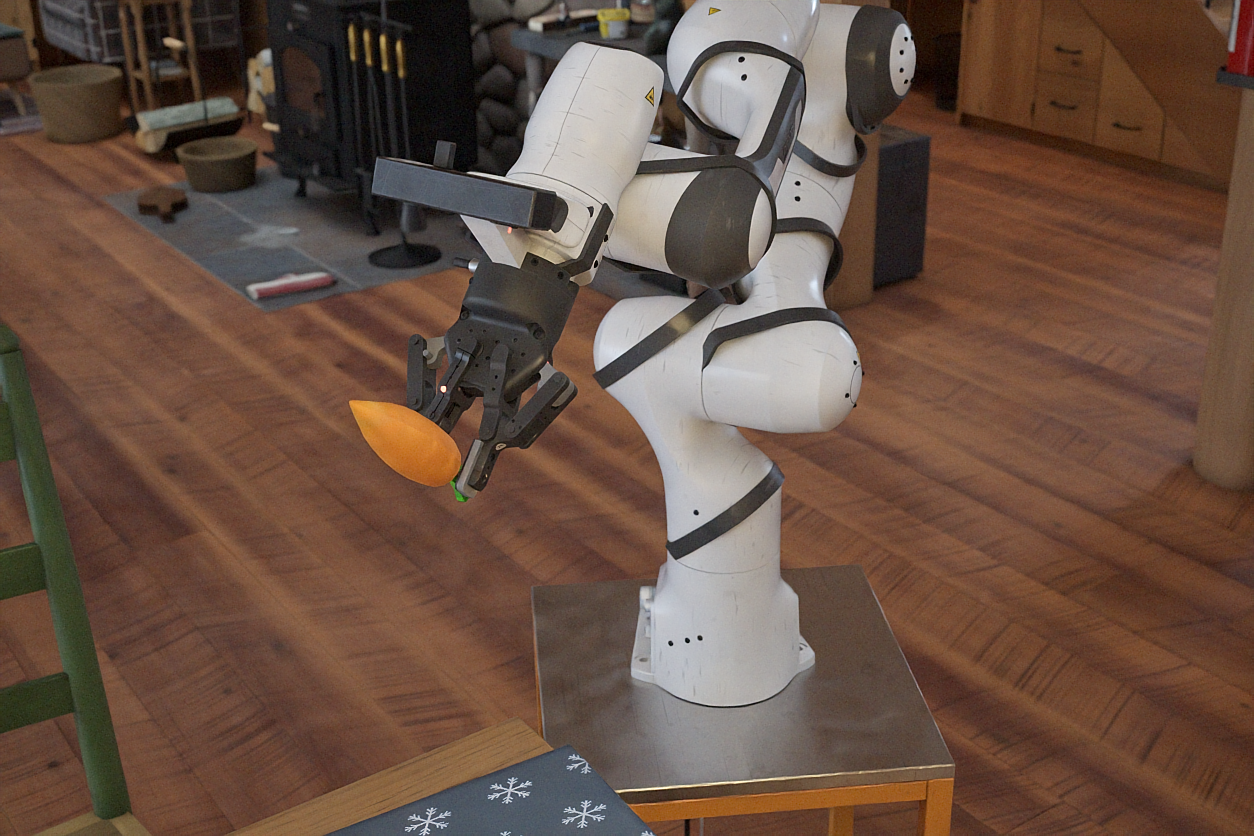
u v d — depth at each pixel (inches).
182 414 153.72
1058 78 232.95
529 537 129.54
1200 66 212.51
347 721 106.40
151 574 125.19
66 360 167.25
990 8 240.29
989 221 205.51
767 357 54.38
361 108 197.51
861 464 140.78
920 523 130.46
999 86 242.78
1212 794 97.52
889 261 181.94
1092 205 211.14
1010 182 221.94
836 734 58.38
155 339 172.36
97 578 124.72
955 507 132.93
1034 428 146.98
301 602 120.77
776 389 54.31
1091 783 98.77
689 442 57.11
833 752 57.38
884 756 57.11
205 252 199.33
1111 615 116.79
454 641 115.29
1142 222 203.92
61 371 164.46
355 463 142.93
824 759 57.01
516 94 217.41
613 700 60.66
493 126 224.36
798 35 54.88
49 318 179.06
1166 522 129.76
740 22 52.98
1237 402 132.12
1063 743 102.61
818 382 53.92
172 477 141.03
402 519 132.85
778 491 58.52
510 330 43.96
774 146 48.87
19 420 63.07
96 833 68.17
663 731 58.77
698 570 58.70
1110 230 201.14
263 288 183.65
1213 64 210.78
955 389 155.65
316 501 136.19
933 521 130.74
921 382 157.41
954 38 282.17
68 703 67.11
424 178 40.41
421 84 201.07
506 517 132.82
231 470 142.12
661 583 61.79
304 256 197.07
